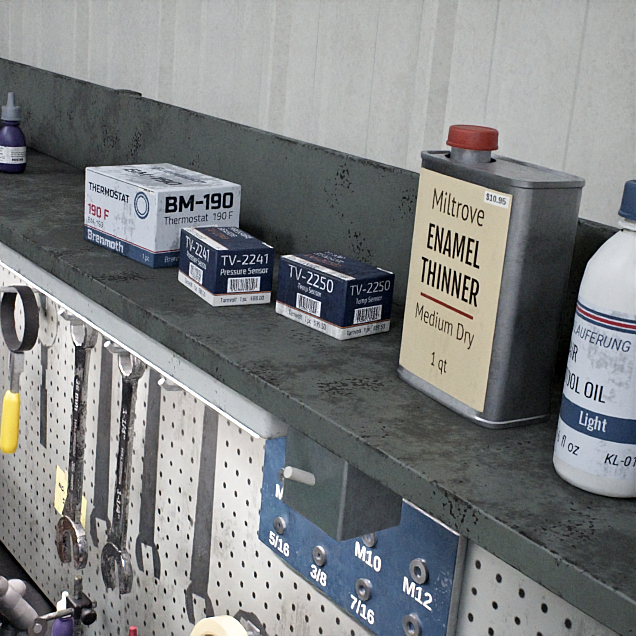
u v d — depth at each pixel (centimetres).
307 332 88.6
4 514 191.3
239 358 81.1
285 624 119.0
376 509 73.9
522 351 70.9
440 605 95.5
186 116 125.8
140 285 97.8
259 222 115.6
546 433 71.9
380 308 89.2
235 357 81.3
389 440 68.6
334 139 111.9
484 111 94.1
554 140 88.2
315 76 112.8
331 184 104.6
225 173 120.2
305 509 75.4
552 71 87.6
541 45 88.3
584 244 80.3
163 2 134.6
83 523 162.1
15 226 115.6
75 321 147.2
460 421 72.7
